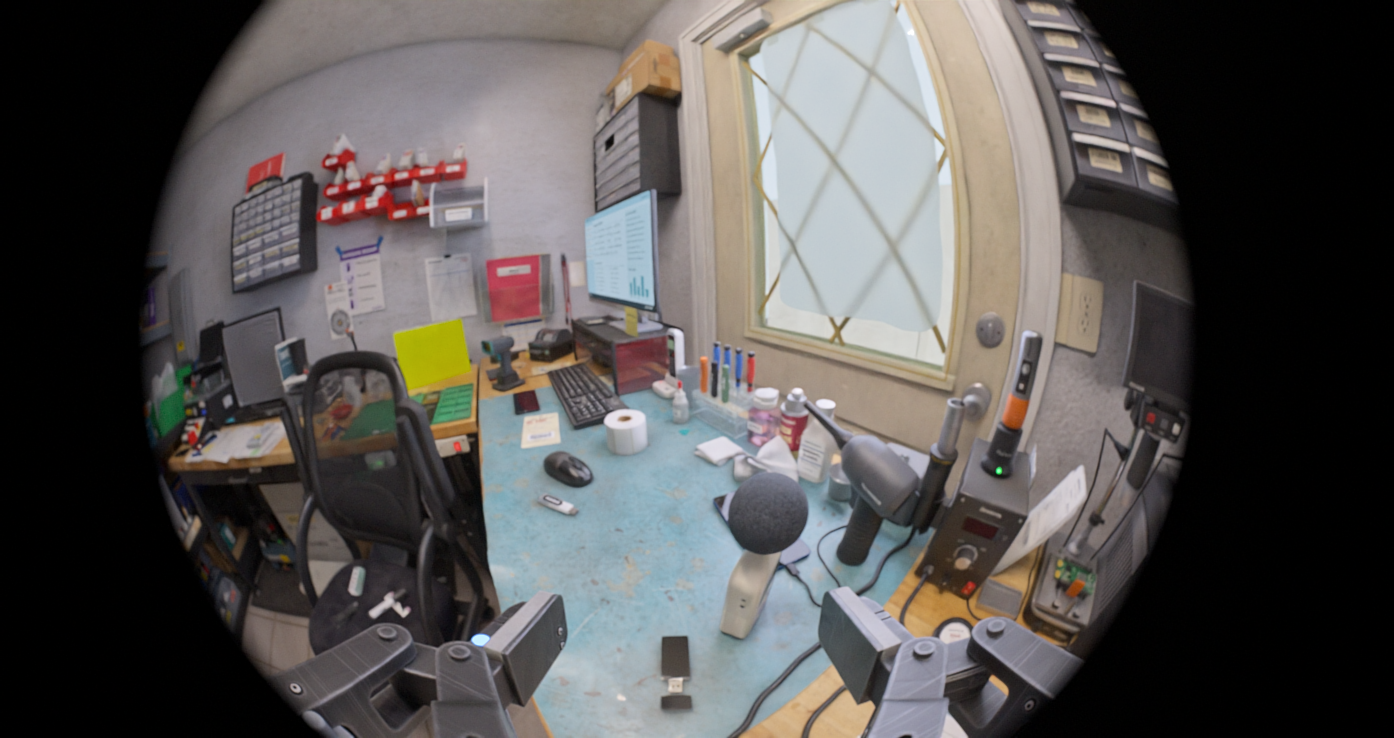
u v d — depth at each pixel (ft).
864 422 2.250
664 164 3.492
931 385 1.701
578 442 2.136
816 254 2.437
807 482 1.585
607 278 3.278
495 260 3.755
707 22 2.504
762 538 0.625
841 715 0.374
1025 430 1.021
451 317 4.011
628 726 0.443
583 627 0.821
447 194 3.604
